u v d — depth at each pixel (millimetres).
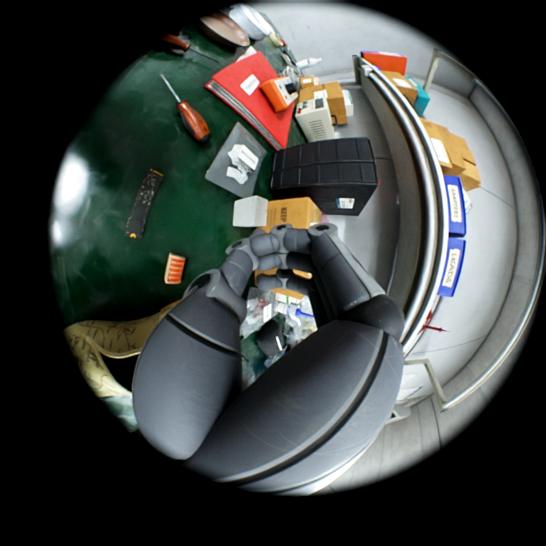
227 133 115
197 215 116
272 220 210
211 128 87
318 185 206
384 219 451
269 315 221
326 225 60
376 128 362
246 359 192
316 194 260
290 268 86
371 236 489
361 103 337
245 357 194
